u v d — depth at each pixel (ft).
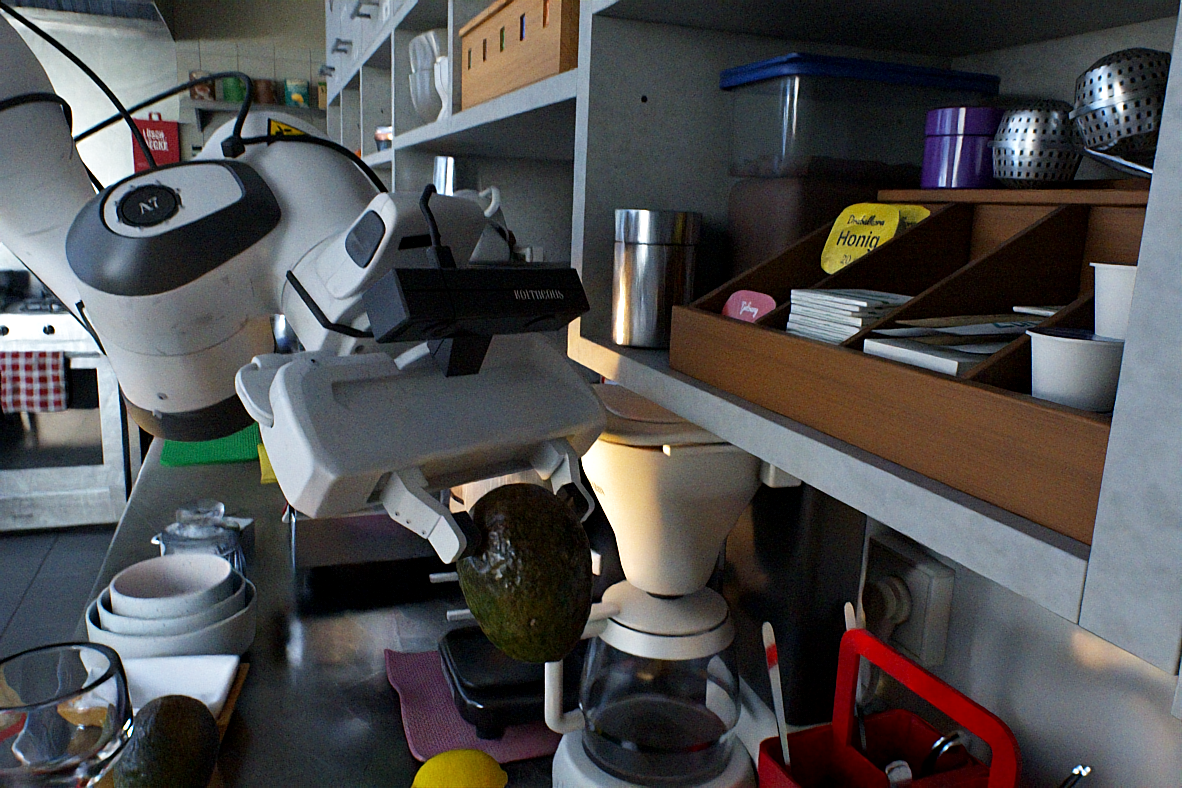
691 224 1.848
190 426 1.825
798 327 1.399
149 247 1.518
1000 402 0.925
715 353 1.500
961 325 1.154
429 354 1.566
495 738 2.553
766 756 1.935
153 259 1.522
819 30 1.959
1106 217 1.300
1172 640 0.723
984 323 1.173
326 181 1.711
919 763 2.103
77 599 9.829
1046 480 0.874
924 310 1.257
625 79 1.952
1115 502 0.767
